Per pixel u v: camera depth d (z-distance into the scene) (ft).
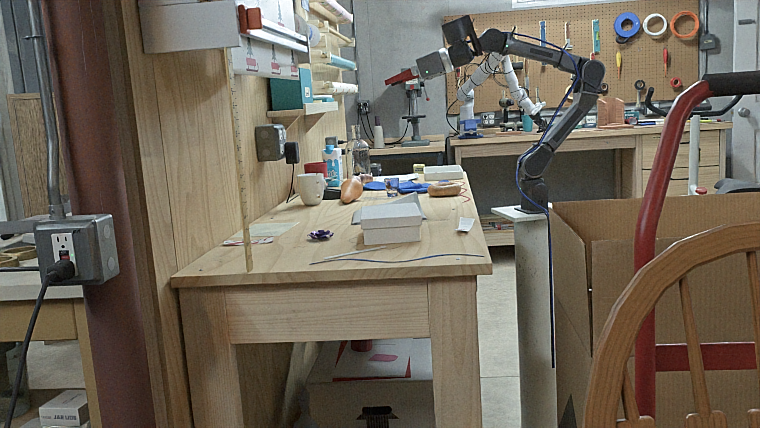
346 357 6.791
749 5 15.733
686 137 14.850
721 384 3.715
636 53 16.521
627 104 16.816
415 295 4.161
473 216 5.549
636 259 2.732
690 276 3.626
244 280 4.165
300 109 6.691
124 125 3.901
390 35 17.066
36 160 11.843
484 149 15.298
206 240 4.908
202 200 4.869
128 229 3.802
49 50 3.556
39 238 3.424
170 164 4.338
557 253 4.690
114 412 3.833
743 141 16.249
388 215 4.764
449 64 5.857
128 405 3.843
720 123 14.628
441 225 5.260
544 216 5.851
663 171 2.747
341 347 7.123
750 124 16.169
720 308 3.641
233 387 4.367
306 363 7.969
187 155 4.631
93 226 3.417
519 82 16.891
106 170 3.654
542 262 6.041
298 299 4.236
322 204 6.772
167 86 4.355
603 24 16.479
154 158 4.105
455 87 17.056
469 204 6.160
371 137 17.542
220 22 3.946
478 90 17.016
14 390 3.095
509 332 11.296
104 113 3.630
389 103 17.353
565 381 4.682
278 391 6.664
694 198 4.860
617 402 2.496
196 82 4.871
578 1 16.555
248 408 5.688
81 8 3.508
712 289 3.627
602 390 2.502
